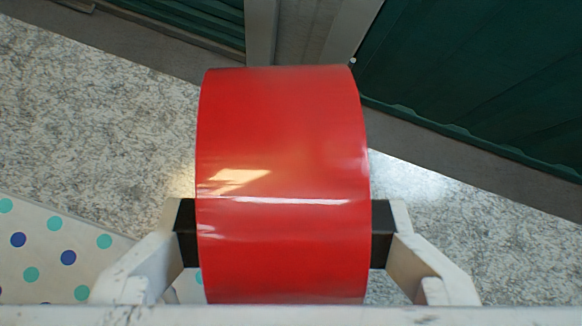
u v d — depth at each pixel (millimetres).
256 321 96
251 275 122
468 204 464
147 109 456
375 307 101
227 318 97
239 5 941
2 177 432
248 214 117
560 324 96
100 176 440
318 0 855
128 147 447
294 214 117
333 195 117
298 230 118
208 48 1220
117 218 434
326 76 136
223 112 124
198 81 1225
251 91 130
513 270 455
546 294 454
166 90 461
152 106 457
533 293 453
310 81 134
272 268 121
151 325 95
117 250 428
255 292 126
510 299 450
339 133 121
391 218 135
